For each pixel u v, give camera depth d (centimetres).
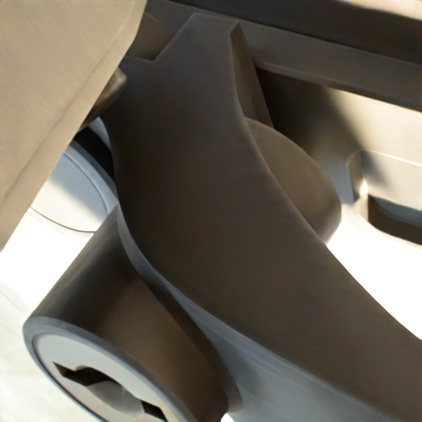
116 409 8.4
